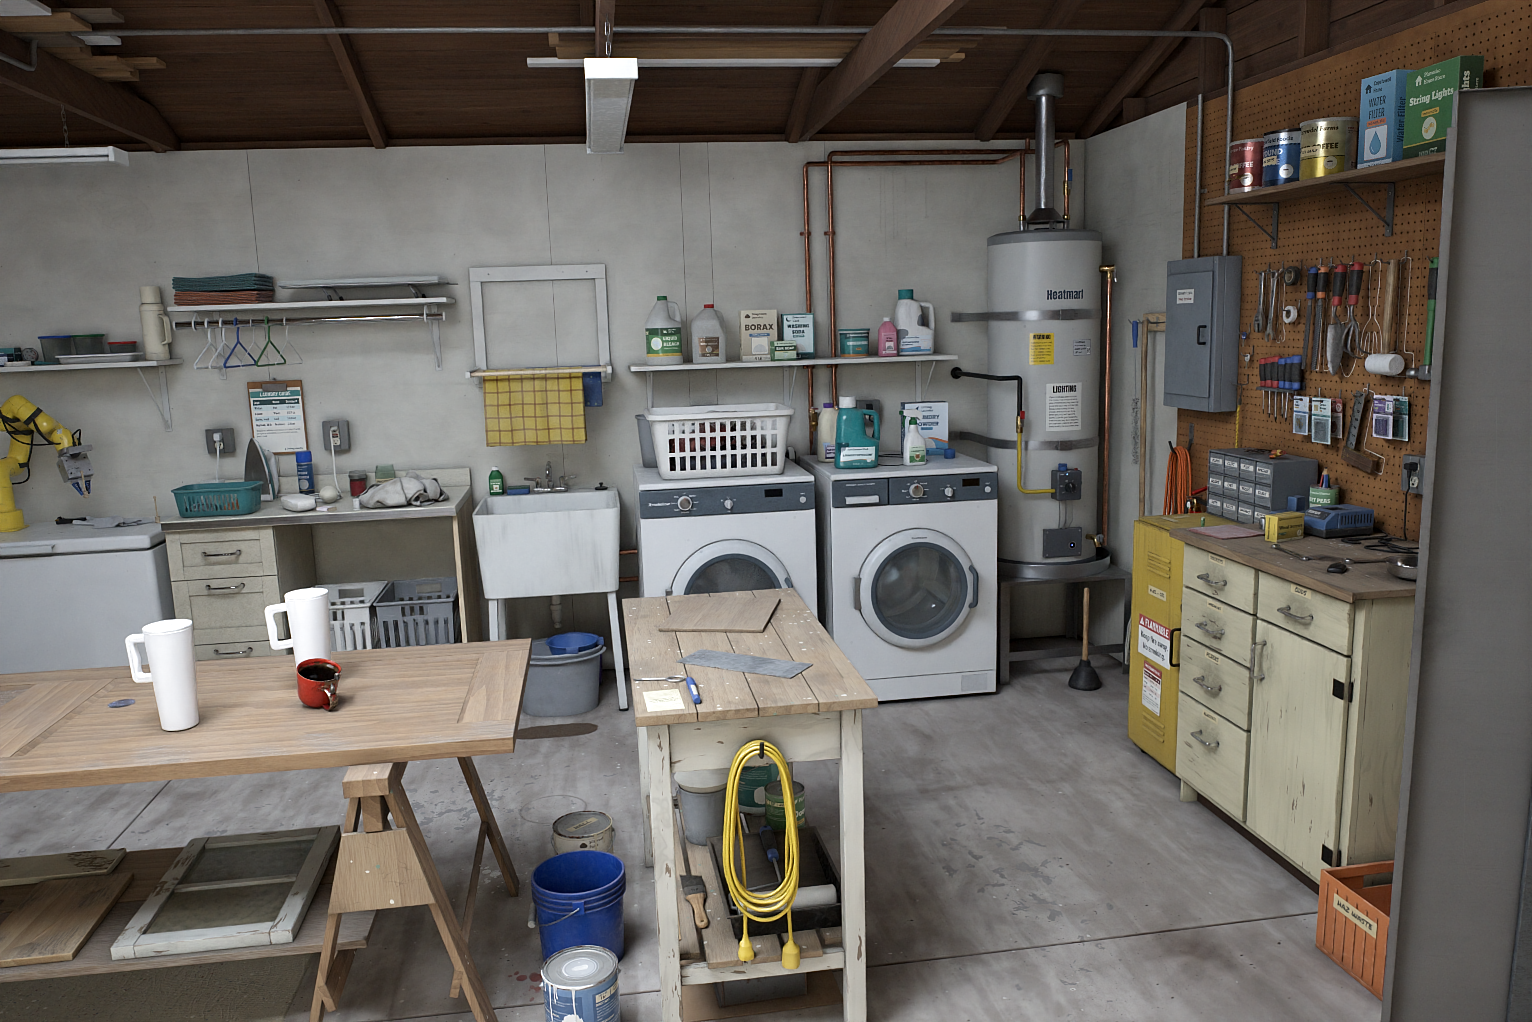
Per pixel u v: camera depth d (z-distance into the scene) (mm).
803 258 5009
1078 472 4700
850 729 2341
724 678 2465
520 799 3794
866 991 2644
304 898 2586
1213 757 3325
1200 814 3508
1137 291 4700
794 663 2548
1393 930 2077
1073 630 5472
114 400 4688
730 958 2399
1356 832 2748
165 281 4639
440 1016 2596
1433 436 1913
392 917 3047
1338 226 3405
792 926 2491
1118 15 4269
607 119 3226
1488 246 1860
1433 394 1901
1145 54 4513
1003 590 4743
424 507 4360
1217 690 3283
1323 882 2711
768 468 4420
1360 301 3328
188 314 4674
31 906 2604
